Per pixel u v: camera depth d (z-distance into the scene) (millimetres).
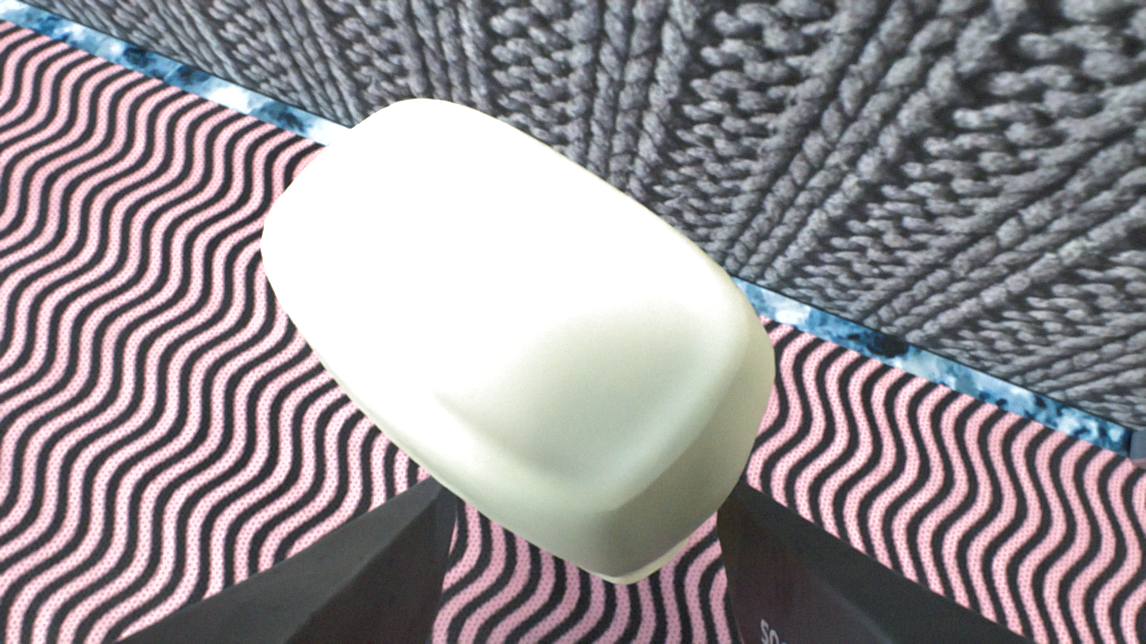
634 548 69
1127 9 158
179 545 295
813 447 325
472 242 80
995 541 315
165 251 342
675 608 297
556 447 68
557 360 72
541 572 299
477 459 68
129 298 332
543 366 72
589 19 228
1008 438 332
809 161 249
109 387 317
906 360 345
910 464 325
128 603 286
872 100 212
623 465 66
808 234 293
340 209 84
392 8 263
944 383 342
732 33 209
